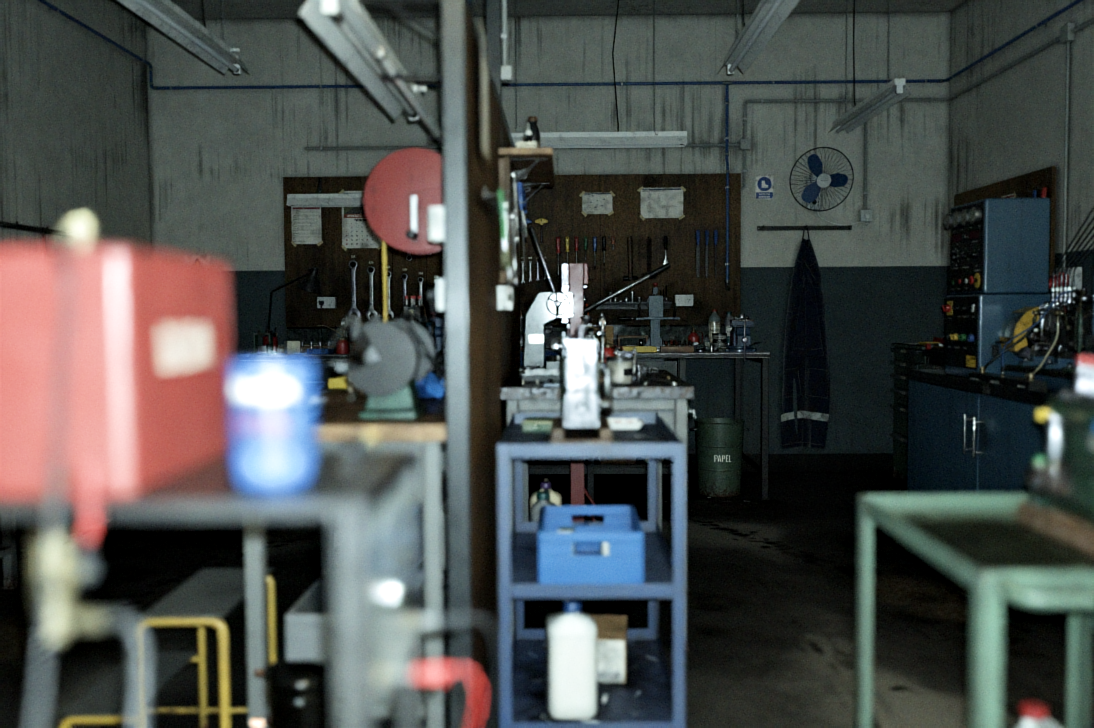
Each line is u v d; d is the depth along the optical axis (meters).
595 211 6.858
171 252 6.946
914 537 1.604
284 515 0.856
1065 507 1.695
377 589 0.918
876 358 6.921
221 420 1.111
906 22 6.803
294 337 6.948
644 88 6.848
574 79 6.851
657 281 6.879
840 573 4.296
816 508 5.691
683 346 5.923
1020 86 5.763
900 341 6.913
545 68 6.850
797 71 6.829
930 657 3.258
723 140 6.859
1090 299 3.993
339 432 2.248
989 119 6.185
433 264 6.893
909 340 6.912
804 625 3.595
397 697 1.159
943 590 4.028
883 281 6.894
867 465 6.960
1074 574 1.341
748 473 6.913
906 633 3.500
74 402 0.874
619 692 2.650
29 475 0.878
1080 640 1.910
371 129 6.886
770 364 6.933
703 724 2.744
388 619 0.973
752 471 6.972
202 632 2.672
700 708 2.854
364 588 0.859
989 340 4.532
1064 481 1.674
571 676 2.460
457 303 2.200
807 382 6.910
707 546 4.798
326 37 2.378
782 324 6.918
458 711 2.246
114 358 0.872
